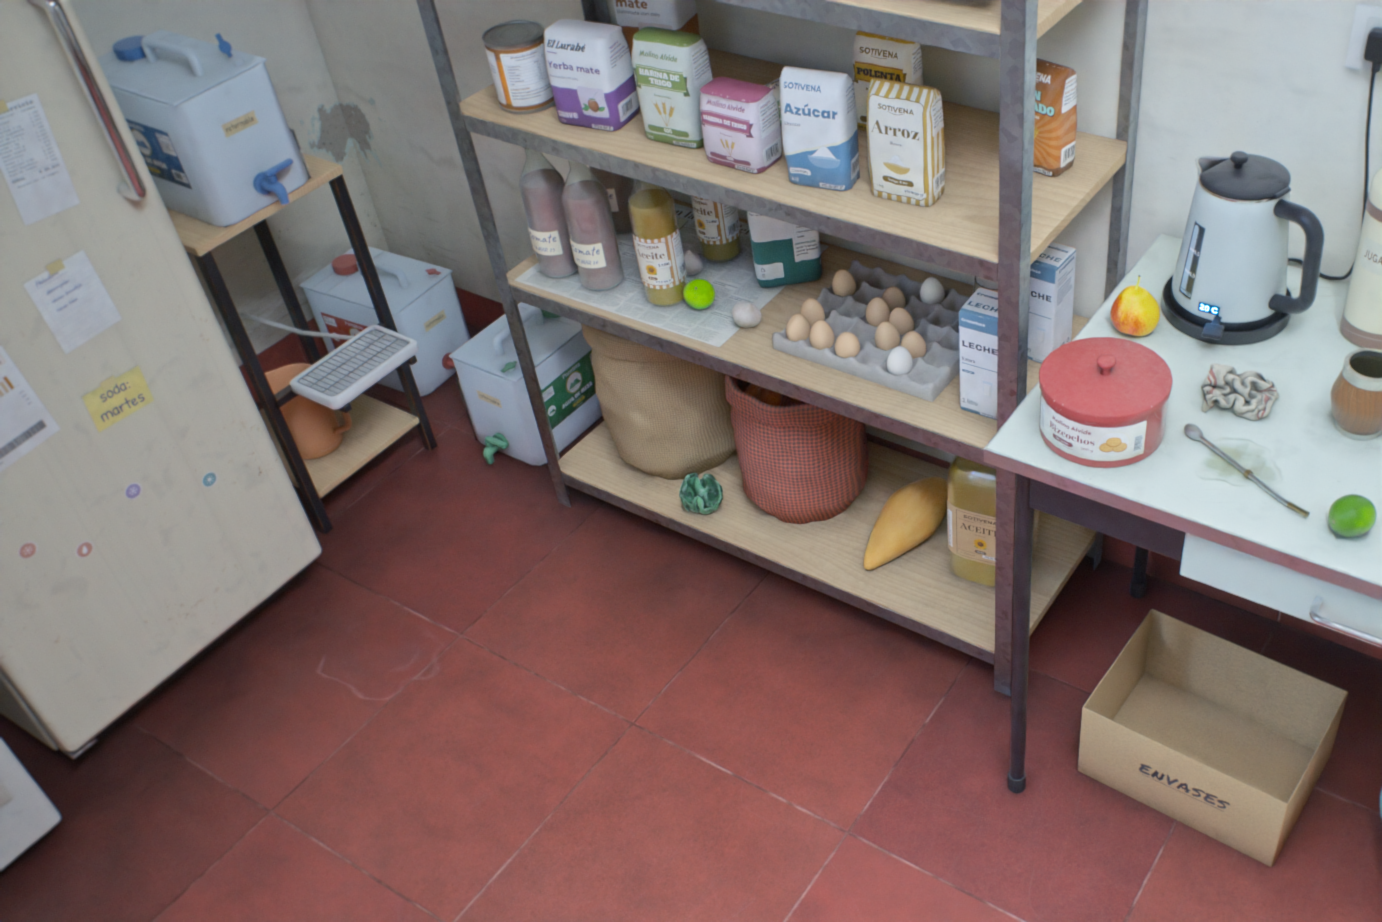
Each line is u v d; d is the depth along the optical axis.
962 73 2.123
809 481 2.484
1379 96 1.794
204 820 2.262
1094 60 1.987
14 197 1.902
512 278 2.454
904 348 2.135
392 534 2.773
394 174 3.123
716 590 2.606
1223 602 2.517
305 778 2.319
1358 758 2.239
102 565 2.205
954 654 2.454
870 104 1.847
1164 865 2.108
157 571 2.299
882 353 2.190
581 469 2.745
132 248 2.078
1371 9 1.724
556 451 2.759
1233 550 1.619
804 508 2.533
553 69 2.097
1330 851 2.111
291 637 2.569
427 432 2.940
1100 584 2.566
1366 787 2.196
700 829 2.200
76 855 2.223
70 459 2.099
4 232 1.906
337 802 2.276
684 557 2.679
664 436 2.603
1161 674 2.371
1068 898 2.073
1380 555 1.547
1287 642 2.435
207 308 2.226
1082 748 2.202
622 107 2.127
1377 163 1.851
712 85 1.984
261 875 2.176
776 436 2.426
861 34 2.013
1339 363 1.819
